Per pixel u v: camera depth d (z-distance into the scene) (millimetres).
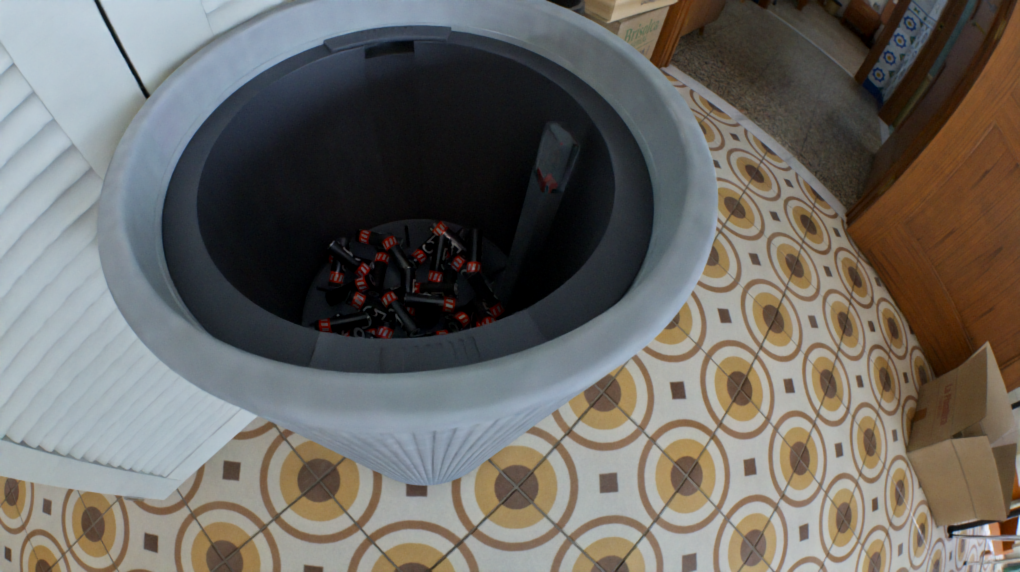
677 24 1011
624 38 882
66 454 368
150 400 441
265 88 231
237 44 211
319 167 326
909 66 911
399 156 355
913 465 599
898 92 1093
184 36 200
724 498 659
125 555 640
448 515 681
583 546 649
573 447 719
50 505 669
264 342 161
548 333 160
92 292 288
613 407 744
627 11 789
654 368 770
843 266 867
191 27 199
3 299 218
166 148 197
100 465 429
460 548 658
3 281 206
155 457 533
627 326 120
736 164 1009
